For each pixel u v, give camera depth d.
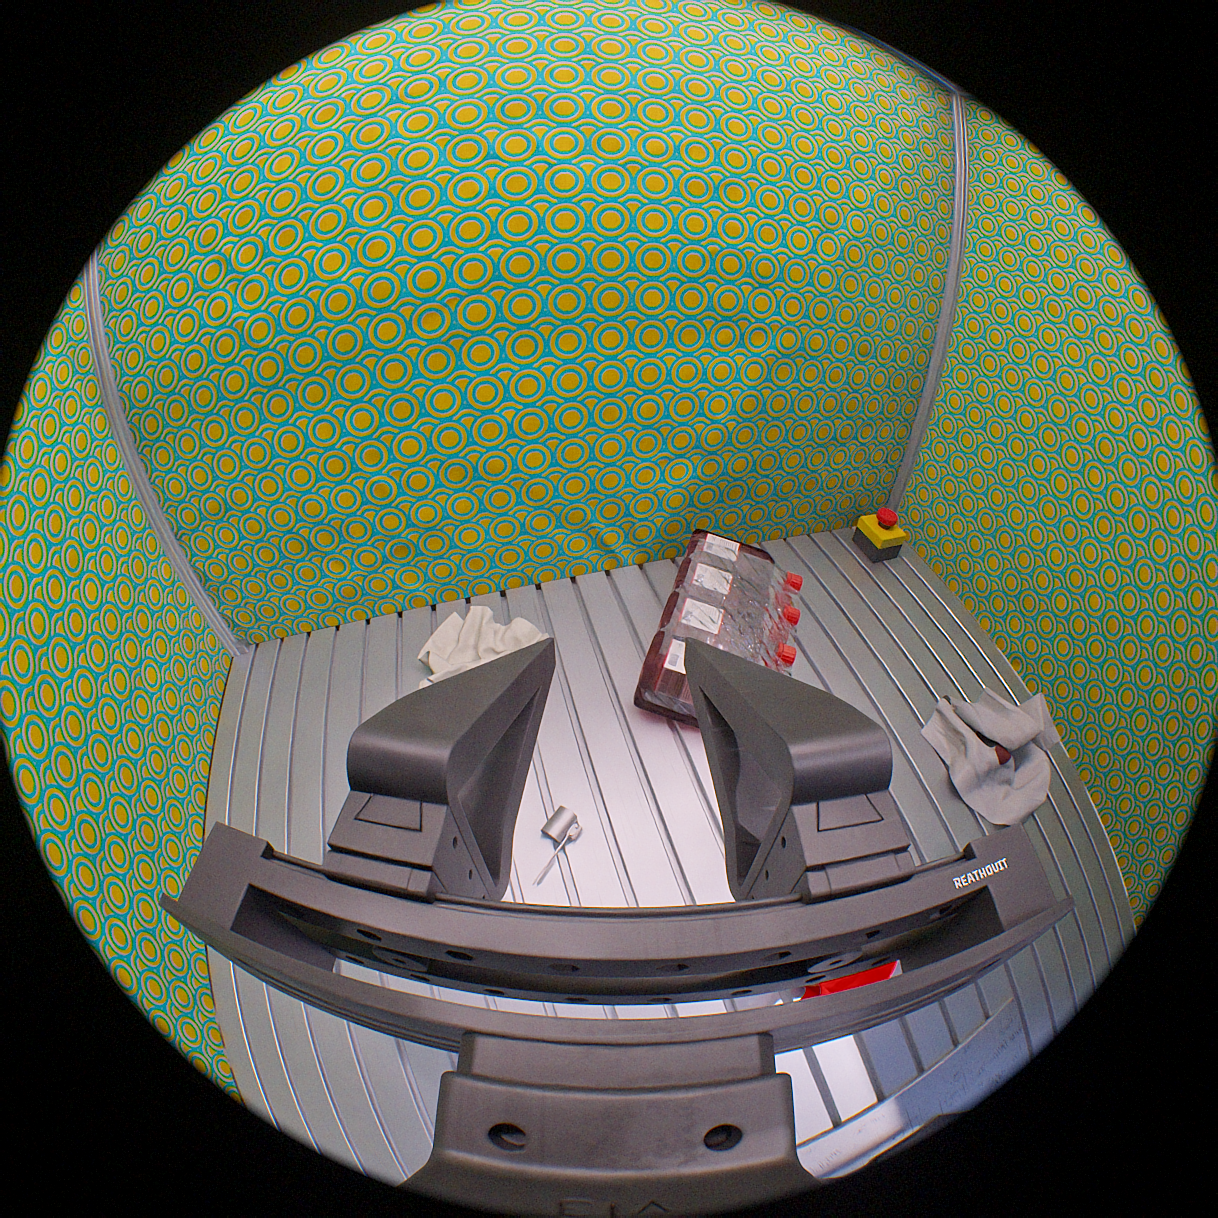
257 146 0.178
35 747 0.136
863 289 0.492
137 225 0.150
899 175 0.351
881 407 0.648
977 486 0.600
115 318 0.216
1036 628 0.521
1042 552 0.491
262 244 0.275
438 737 0.074
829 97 0.263
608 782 0.494
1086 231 0.177
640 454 0.609
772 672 0.106
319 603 0.614
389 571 0.619
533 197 0.347
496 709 0.093
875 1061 0.232
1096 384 0.306
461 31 0.156
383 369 0.434
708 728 0.119
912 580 0.724
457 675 0.105
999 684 0.558
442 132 0.262
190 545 0.469
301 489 0.492
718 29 0.188
